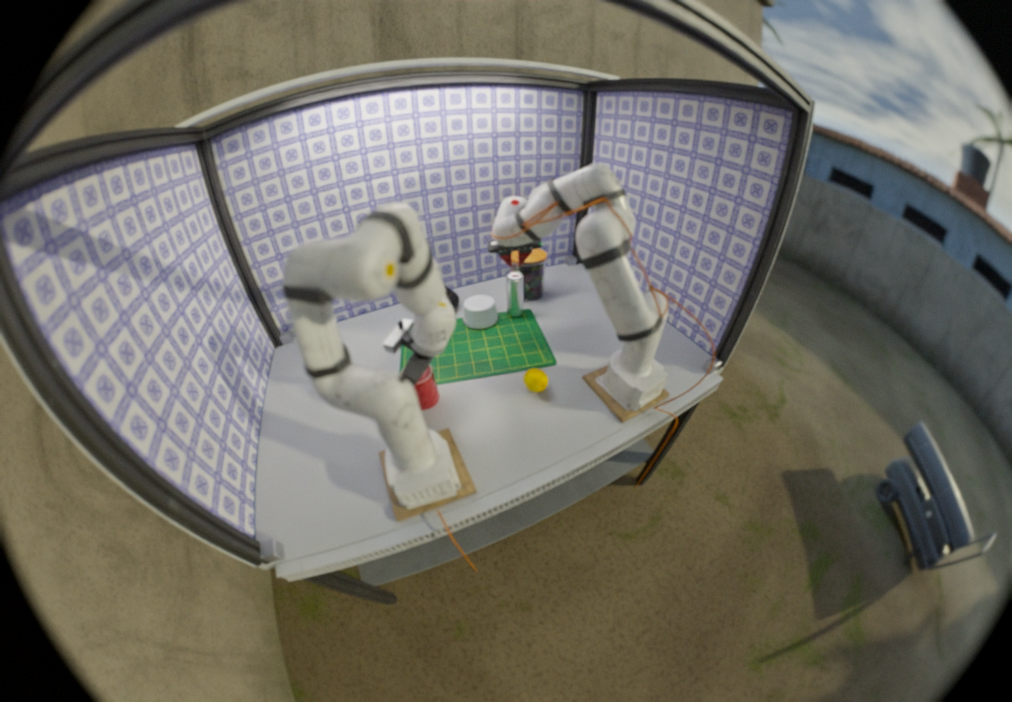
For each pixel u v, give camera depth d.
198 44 0.295
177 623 0.312
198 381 0.447
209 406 0.466
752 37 0.924
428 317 0.540
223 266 0.641
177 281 0.414
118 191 0.200
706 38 0.215
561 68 0.708
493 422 0.724
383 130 0.745
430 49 0.682
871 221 2.422
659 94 0.698
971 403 1.177
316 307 0.377
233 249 0.686
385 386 0.416
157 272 0.343
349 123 0.684
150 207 0.305
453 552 0.969
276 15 0.384
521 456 0.653
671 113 0.699
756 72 0.269
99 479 0.288
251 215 0.686
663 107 0.711
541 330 0.993
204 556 0.607
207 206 0.549
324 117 0.636
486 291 1.192
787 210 0.513
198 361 0.462
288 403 0.746
